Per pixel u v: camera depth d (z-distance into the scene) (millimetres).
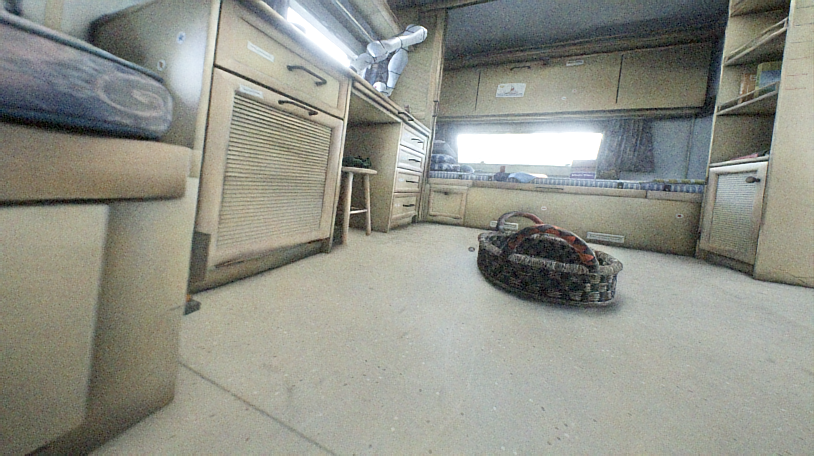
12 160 154
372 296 541
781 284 840
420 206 1644
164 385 257
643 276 820
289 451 226
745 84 1081
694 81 1586
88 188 183
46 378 177
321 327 416
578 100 1822
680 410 301
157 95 208
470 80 2128
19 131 155
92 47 188
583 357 387
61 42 162
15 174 155
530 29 1859
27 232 162
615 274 589
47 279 172
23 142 156
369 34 1442
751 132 1098
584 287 559
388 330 421
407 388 305
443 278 677
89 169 182
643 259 1056
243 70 505
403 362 348
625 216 1284
